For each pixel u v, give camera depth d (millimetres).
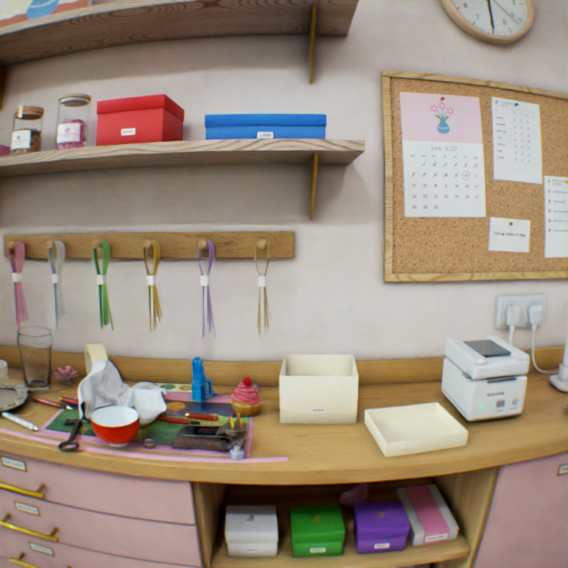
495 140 1068
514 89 1054
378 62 1065
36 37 897
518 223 1083
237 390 923
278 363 1096
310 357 1025
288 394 882
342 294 1102
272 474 697
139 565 734
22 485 720
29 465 717
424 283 1103
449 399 947
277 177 1082
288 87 1067
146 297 1098
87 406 800
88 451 706
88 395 840
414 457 722
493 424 819
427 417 884
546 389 966
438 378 1104
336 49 1062
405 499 961
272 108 1071
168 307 1100
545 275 1088
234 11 904
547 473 730
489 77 1069
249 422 887
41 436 732
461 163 1072
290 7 891
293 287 1100
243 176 1081
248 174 1081
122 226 1085
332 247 1095
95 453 703
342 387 875
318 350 1111
